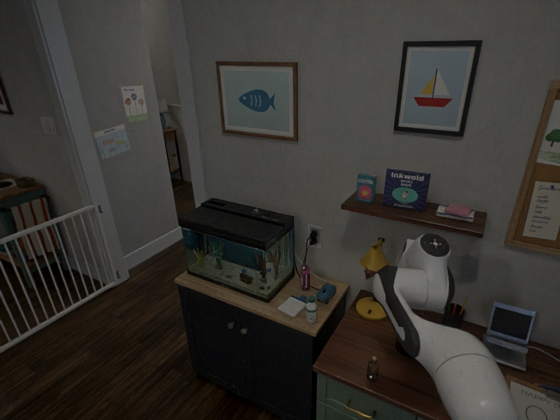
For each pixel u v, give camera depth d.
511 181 1.274
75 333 2.578
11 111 2.770
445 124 1.295
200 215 1.768
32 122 2.698
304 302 1.658
